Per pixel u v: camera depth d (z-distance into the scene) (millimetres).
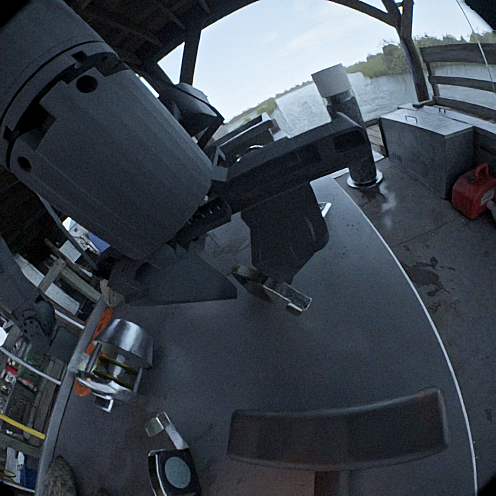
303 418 59
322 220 64
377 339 85
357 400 71
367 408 50
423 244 817
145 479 75
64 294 3155
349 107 992
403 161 1190
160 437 100
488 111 827
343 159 62
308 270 145
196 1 1127
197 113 95
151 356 150
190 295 120
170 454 73
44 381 835
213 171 72
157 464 62
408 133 938
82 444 115
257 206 73
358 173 1340
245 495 55
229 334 142
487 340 368
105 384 100
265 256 69
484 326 406
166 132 52
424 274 726
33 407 648
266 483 58
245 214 74
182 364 143
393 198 1142
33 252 4051
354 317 101
